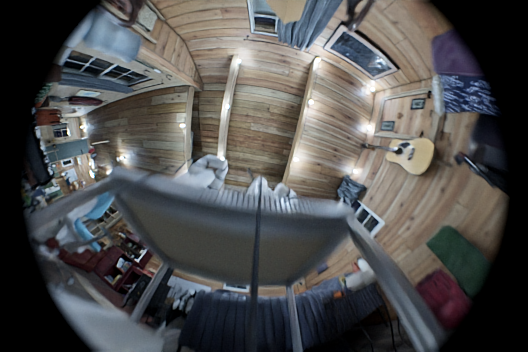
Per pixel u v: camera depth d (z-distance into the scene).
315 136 1.277
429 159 0.324
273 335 0.280
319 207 0.234
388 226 0.743
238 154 2.414
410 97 0.432
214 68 1.081
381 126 0.932
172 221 0.269
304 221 0.245
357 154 1.383
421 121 0.393
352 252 1.128
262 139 2.171
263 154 2.406
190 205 0.216
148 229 0.309
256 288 0.057
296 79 1.225
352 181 1.375
